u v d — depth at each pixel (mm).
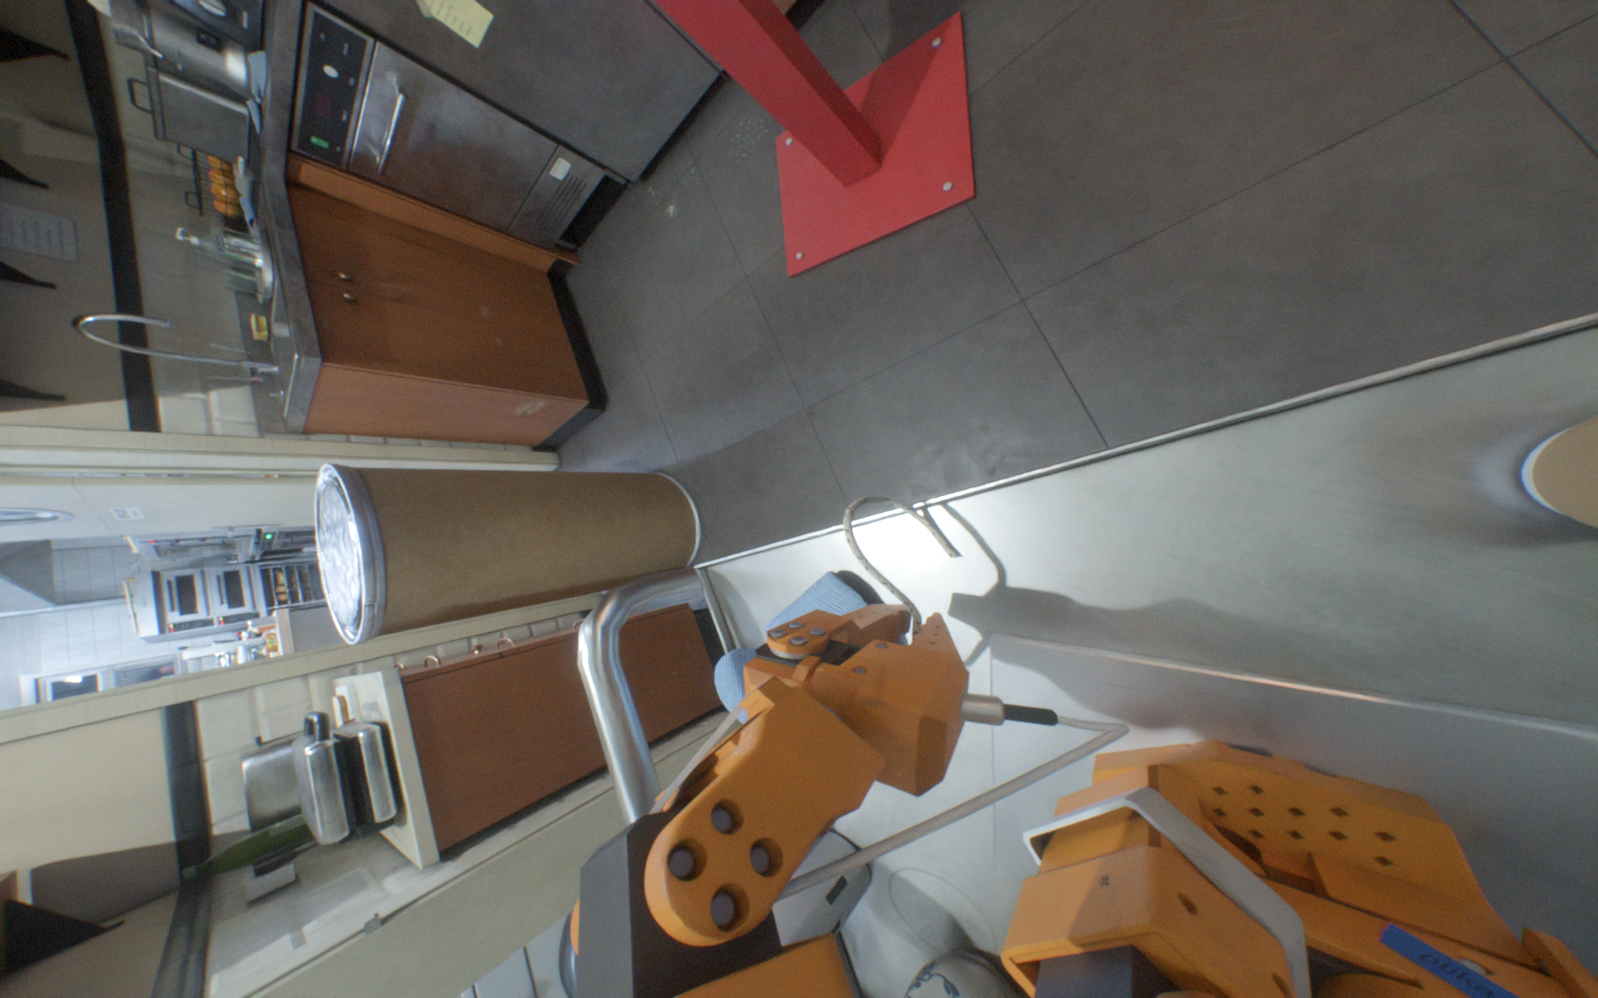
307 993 651
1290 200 716
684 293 1585
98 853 1018
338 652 1409
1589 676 131
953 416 1062
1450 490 143
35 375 1231
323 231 1378
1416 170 642
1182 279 801
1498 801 137
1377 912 130
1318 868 145
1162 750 183
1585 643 131
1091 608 205
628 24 1181
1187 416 812
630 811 262
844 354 1222
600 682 277
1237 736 172
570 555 1274
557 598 1380
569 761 1107
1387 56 649
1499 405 137
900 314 1118
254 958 717
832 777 96
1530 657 137
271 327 1512
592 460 2050
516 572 1174
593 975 75
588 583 1385
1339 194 686
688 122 1502
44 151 1423
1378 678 156
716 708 1510
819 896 261
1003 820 228
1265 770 157
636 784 266
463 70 1197
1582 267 573
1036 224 927
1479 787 139
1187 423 813
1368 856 144
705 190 1482
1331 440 157
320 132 1269
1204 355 792
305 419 1485
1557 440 120
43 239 1342
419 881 831
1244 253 752
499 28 1130
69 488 1333
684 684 1412
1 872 938
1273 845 158
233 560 5439
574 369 1840
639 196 1688
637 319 1759
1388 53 648
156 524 1791
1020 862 225
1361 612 157
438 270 1596
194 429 1401
